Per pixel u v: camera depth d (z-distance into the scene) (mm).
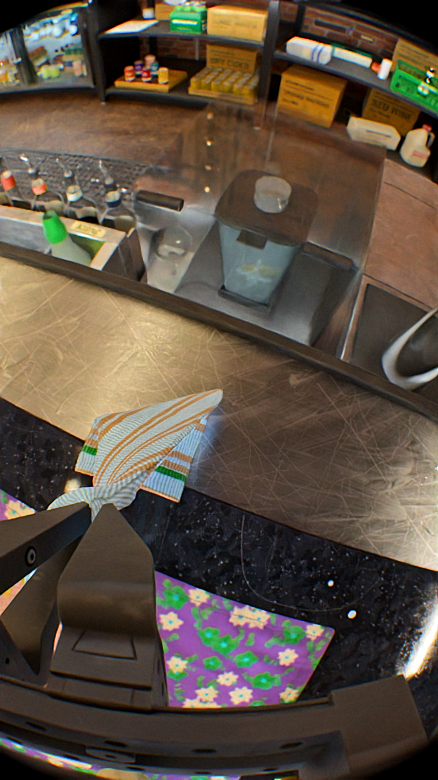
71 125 1890
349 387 312
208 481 288
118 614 62
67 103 1994
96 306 326
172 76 1889
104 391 305
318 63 1294
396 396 298
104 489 138
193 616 244
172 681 227
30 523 98
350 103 1884
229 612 246
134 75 1907
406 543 275
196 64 1980
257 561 258
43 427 280
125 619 62
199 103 1873
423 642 235
